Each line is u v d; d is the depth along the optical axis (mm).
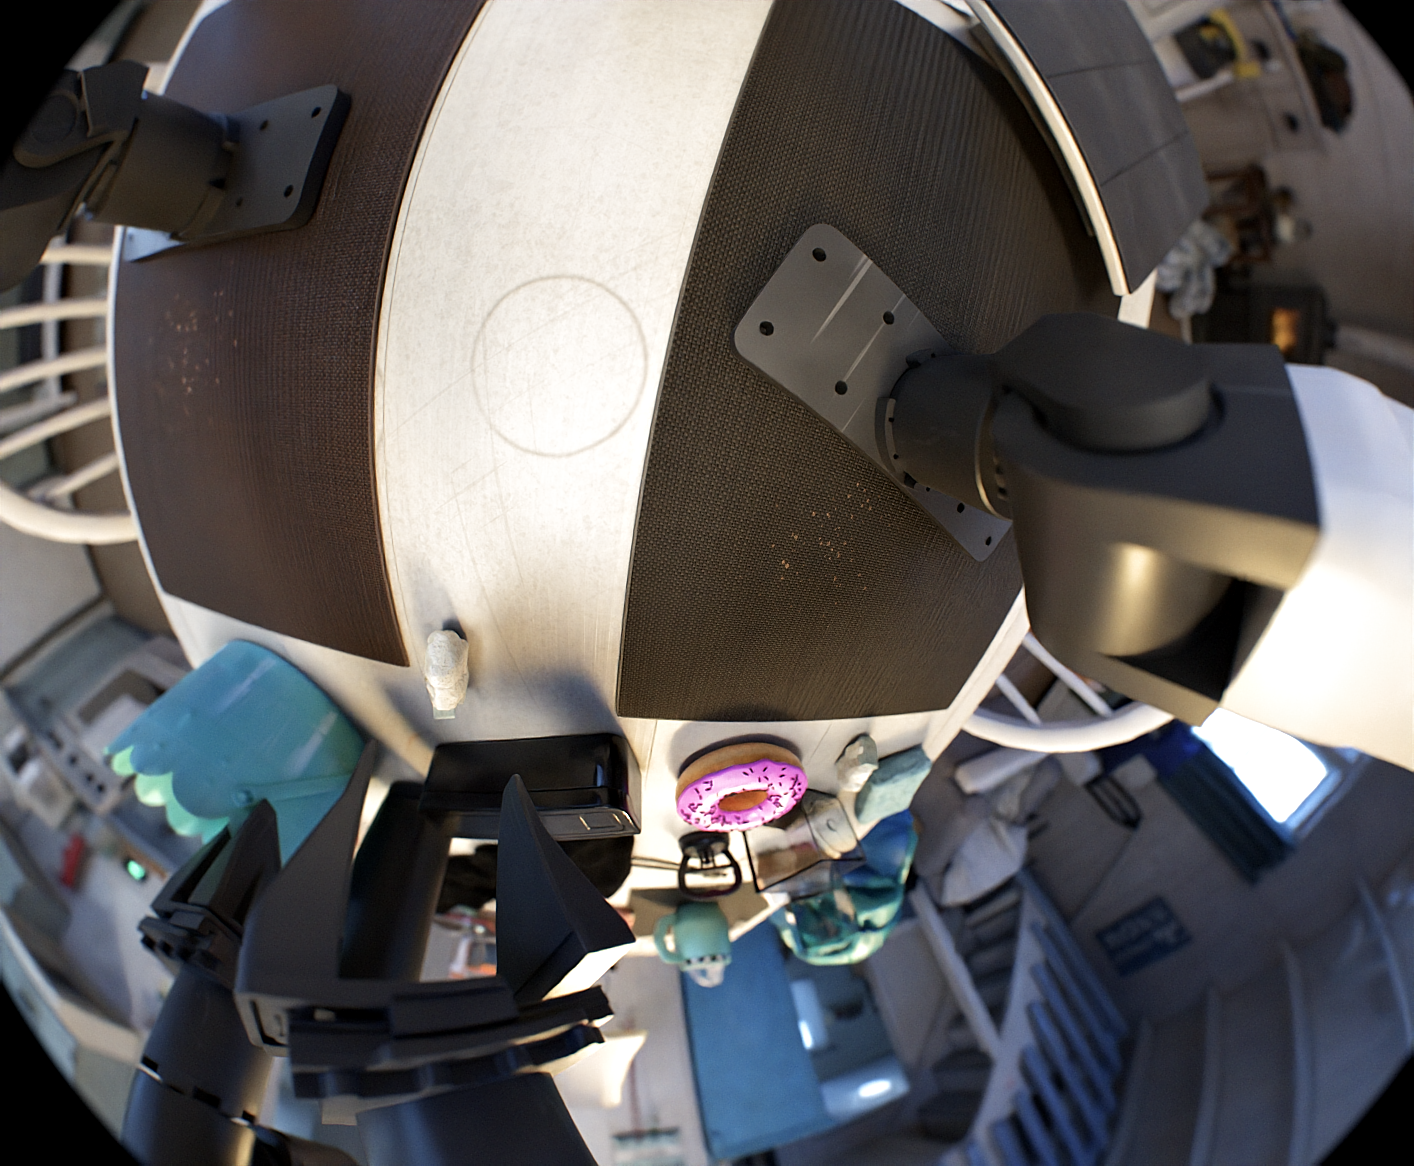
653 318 121
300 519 114
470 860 281
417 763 207
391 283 86
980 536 185
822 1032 2467
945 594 216
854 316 121
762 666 211
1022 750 1376
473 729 199
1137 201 70
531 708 198
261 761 96
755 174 95
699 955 353
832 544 181
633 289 114
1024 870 1733
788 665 215
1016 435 61
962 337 140
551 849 97
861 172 98
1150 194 67
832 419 140
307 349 83
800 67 69
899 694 256
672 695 208
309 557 123
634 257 108
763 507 165
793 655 212
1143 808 1430
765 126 84
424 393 112
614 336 121
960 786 1363
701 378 134
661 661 195
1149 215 74
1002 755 1368
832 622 205
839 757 285
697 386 135
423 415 116
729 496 159
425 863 171
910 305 121
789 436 152
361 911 110
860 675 234
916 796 1579
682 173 93
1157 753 1284
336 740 158
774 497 164
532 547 154
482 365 114
